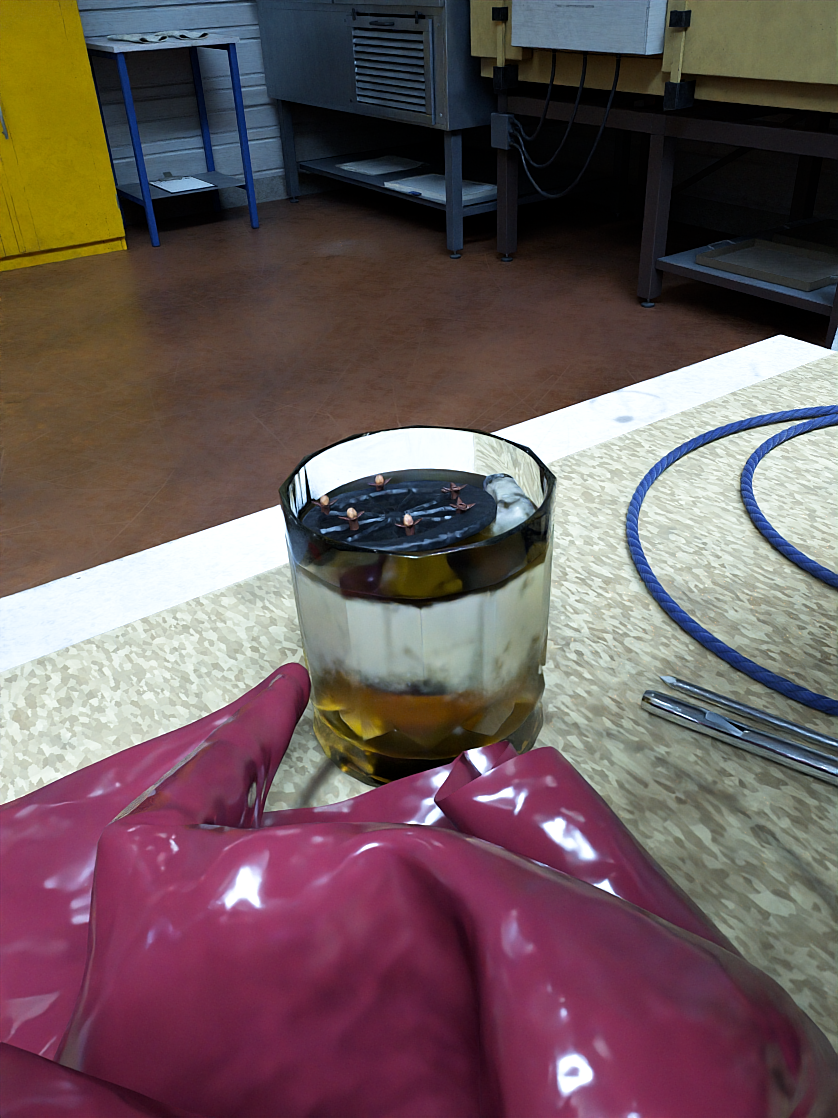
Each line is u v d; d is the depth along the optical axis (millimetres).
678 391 608
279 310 3528
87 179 4132
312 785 304
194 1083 164
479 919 148
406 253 4127
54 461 2518
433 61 3650
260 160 4999
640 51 2831
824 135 2626
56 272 4077
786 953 250
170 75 4586
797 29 2491
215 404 2802
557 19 3057
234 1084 167
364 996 168
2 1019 229
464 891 150
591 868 208
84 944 245
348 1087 175
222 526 486
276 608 391
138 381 2980
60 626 418
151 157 4693
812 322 3178
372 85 4016
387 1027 172
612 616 377
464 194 4080
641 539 425
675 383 619
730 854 277
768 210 3976
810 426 504
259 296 3684
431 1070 174
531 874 156
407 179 4415
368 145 5304
